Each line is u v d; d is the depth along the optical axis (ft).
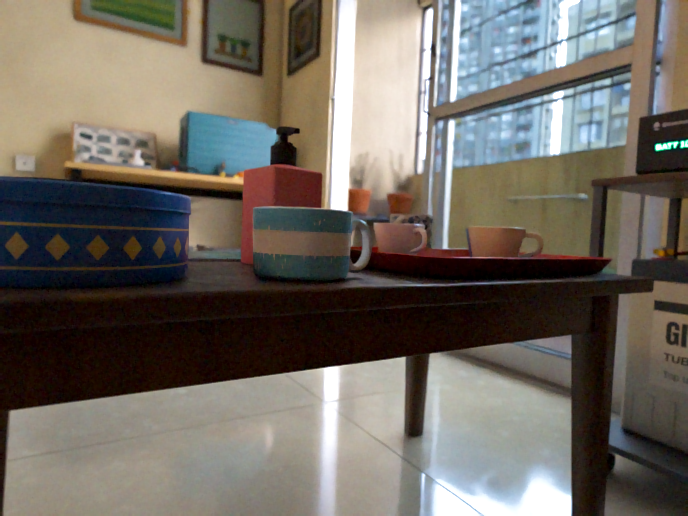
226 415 3.699
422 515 2.487
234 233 10.441
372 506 2.549
